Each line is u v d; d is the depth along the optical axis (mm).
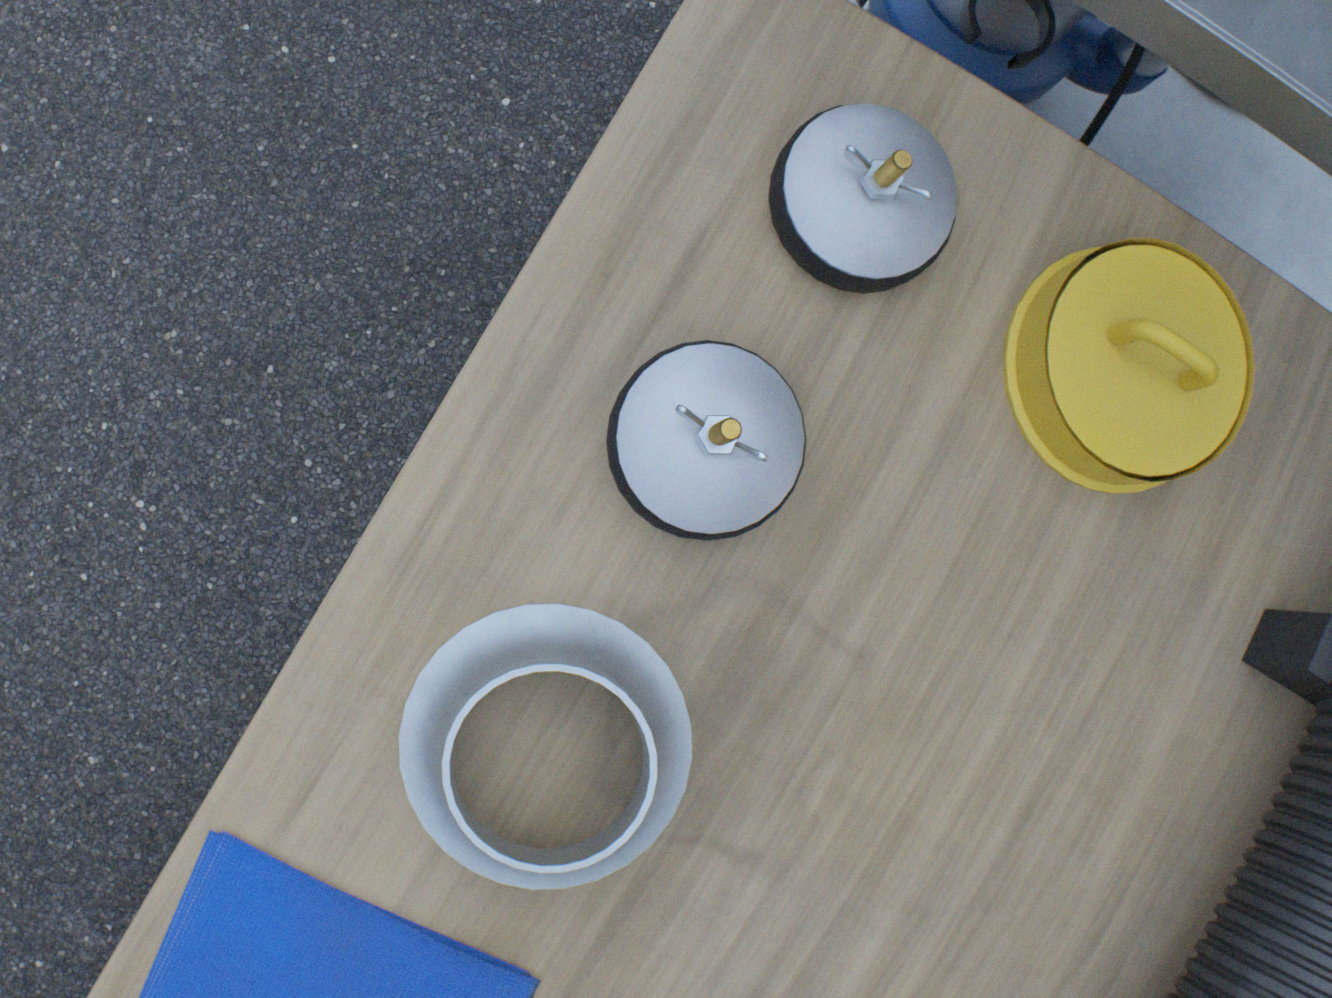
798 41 630
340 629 584
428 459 597
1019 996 553
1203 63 553
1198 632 582
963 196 617
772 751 575
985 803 570
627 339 606
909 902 562
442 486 595
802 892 564
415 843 568
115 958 557
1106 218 616
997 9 859
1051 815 568
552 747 575
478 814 570
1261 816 566
